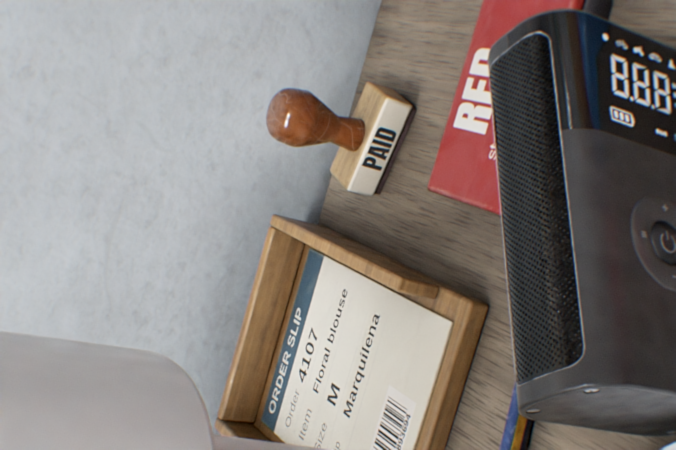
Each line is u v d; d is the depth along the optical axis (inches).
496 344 18.97
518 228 14.06
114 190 23.63
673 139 14.68
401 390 20.28
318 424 22.65
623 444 16.10
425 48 22.47
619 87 14.38
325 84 25.25
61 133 22.77
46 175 22.87
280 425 24.04
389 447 20.31
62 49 22.31
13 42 21.83
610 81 14.31
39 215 23.03
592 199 13.48
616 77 14.41
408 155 22.36
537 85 14.23
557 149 13.79
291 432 23.57
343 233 24.11
